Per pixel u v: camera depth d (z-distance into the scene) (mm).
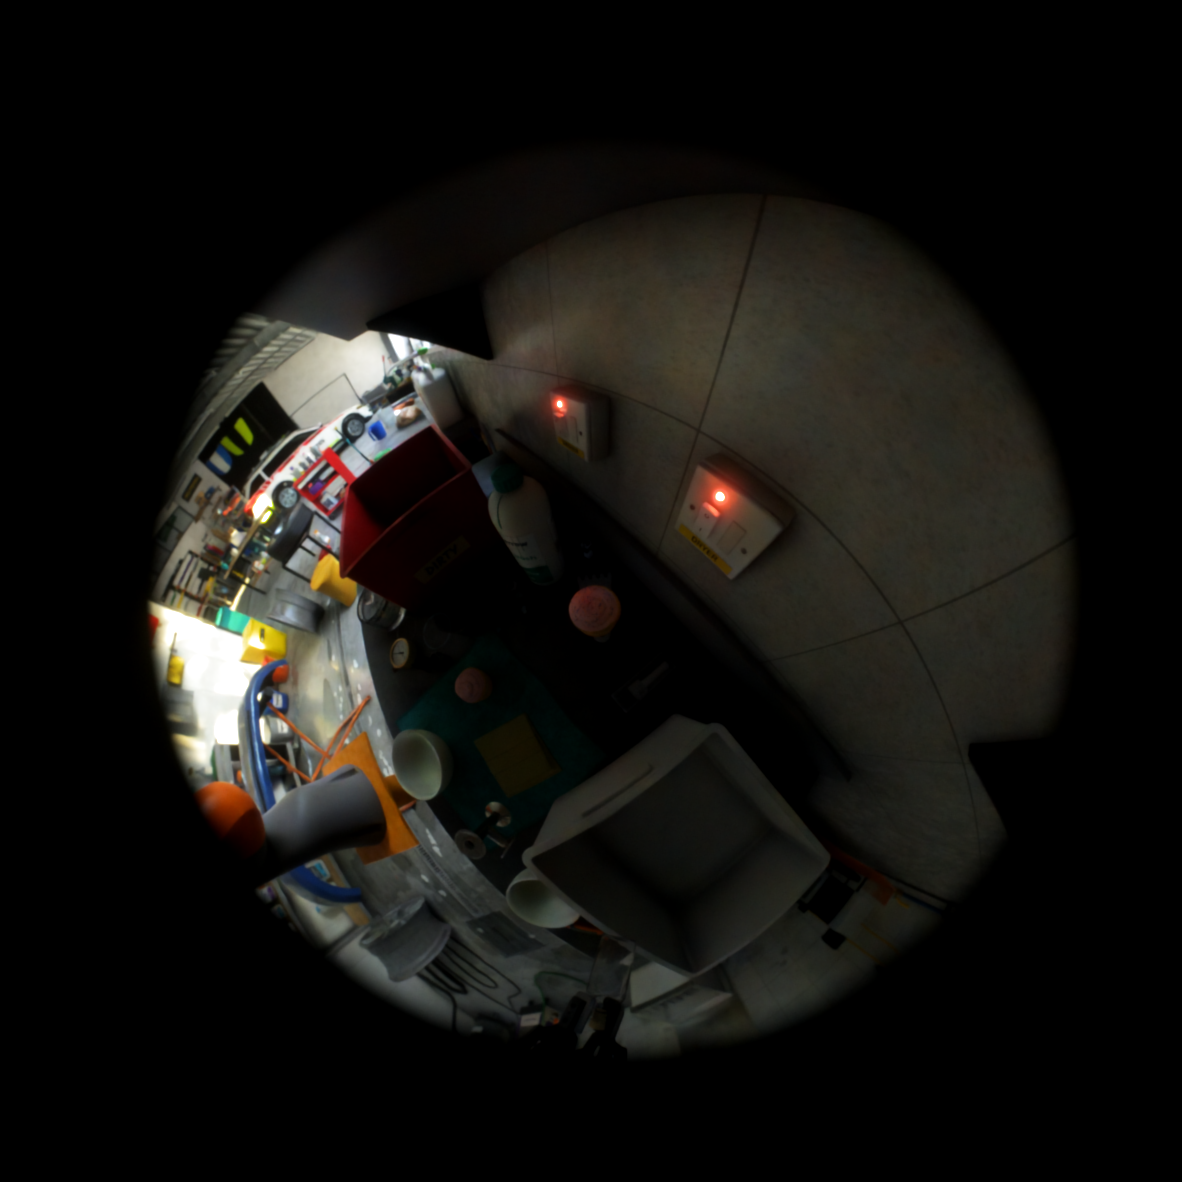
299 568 1312
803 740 271
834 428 81
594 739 316
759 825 239
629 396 187
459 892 478
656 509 289
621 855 224
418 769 231
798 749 299
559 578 415
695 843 233
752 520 147
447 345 211
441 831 681
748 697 350
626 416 211
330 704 845
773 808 179
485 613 391
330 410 2525
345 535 231
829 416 78
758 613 250
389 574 271
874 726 148
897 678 111
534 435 414
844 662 166
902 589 89
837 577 138
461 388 597
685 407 155
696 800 270
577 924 137
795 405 91
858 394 56
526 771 278
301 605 829
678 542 298
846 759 212
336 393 2330
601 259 70
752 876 159
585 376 202
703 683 360
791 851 159
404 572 297
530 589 416
